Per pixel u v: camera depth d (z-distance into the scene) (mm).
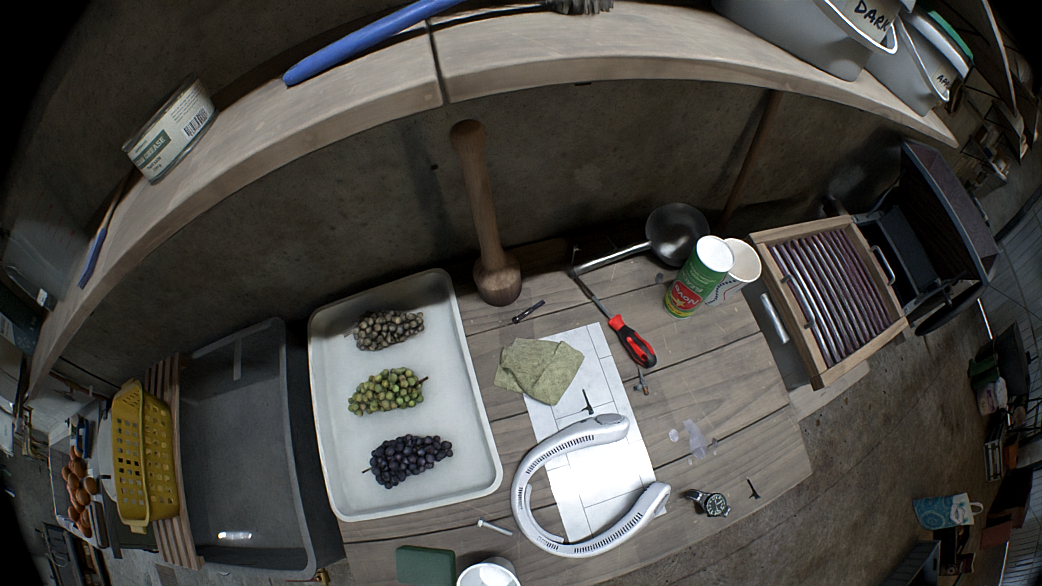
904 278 998
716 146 570
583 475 531
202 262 411
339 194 444
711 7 233
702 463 532
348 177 424
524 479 500
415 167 456
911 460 1133
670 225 690
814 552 1041
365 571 458
